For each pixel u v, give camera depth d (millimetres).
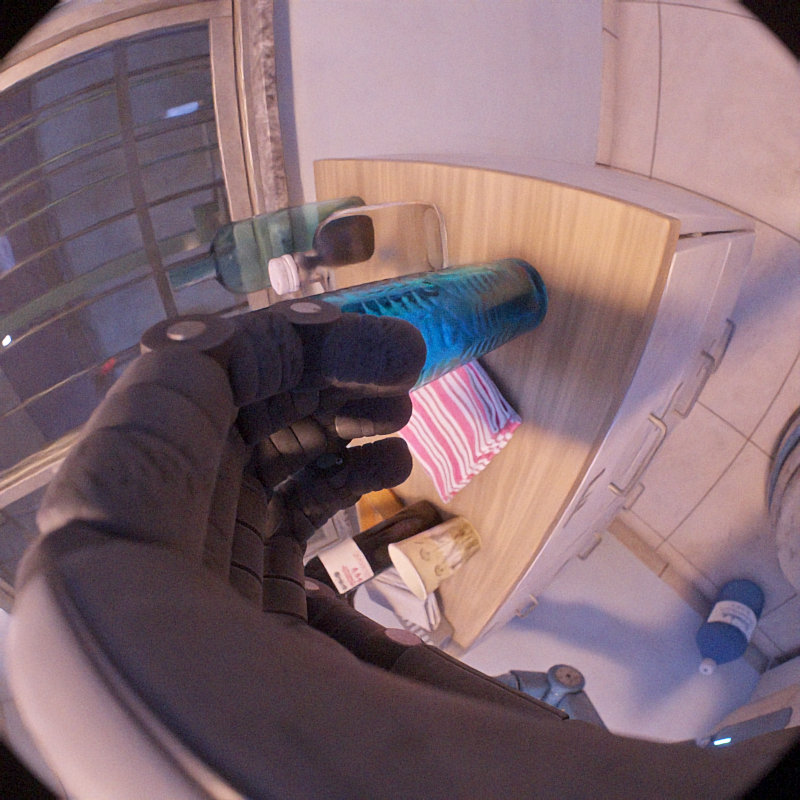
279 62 342
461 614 677
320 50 356
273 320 73
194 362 54
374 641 98
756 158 449
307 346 79
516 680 659
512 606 691
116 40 218
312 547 1130
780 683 484
